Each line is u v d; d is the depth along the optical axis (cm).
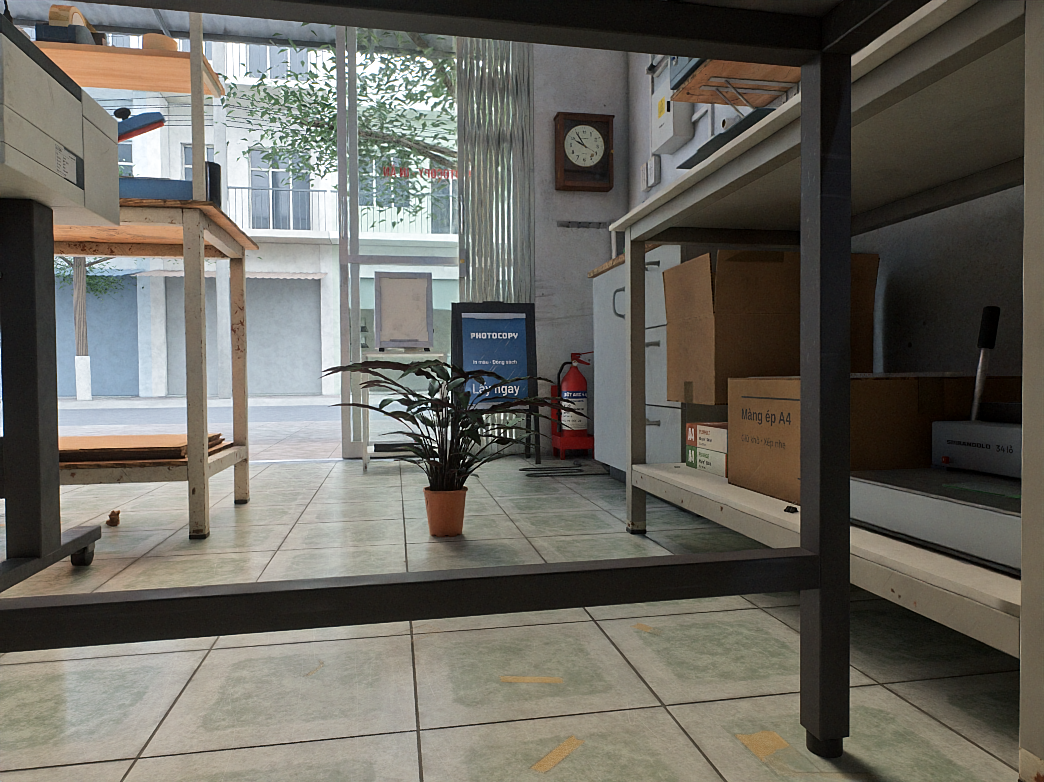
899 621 112.2
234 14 62.1
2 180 113.6
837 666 72.3
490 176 342.3
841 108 71.0
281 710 83.9
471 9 63.2
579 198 351.1
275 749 75.1
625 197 355.5
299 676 93.4
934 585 76.9
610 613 117.1
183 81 184.7
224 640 106.5
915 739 76.0
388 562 150.7
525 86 344.5
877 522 95.5
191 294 172.4
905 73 79.9
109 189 143.4
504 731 78.5
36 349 126.0
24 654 101.8
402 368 180.3
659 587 68.1
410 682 91.3
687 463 169.2
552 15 64.7
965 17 71.5
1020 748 66.1
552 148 348.0
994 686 88.7
